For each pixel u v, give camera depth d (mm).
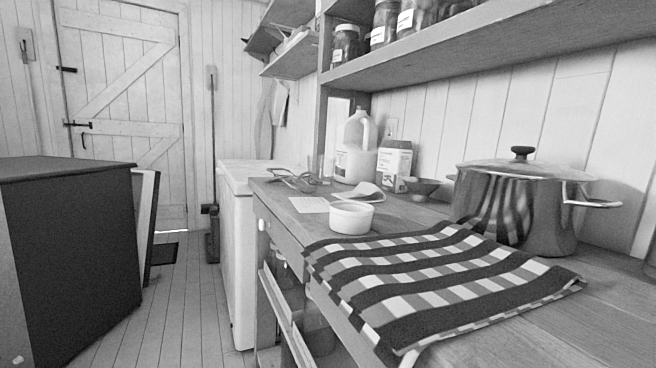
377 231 521
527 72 617
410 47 598
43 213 1031
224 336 1400
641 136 462
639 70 462
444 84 823
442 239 469
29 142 2157
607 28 426
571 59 544
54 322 1105
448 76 791
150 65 2373
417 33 578
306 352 651
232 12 2543
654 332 272
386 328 244
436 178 862
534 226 435
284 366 952
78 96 2230
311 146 1790
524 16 404
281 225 685
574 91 542
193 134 2629
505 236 455
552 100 575
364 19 1021
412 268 362
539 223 432
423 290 307
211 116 2660
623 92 480
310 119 1790
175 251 2308
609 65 495
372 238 454
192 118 2596
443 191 839
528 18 409
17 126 2109
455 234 477
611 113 495
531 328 267
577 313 296
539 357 230
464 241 453
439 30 526
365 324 278
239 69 2673
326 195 810
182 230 2806
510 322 274
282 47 2299
